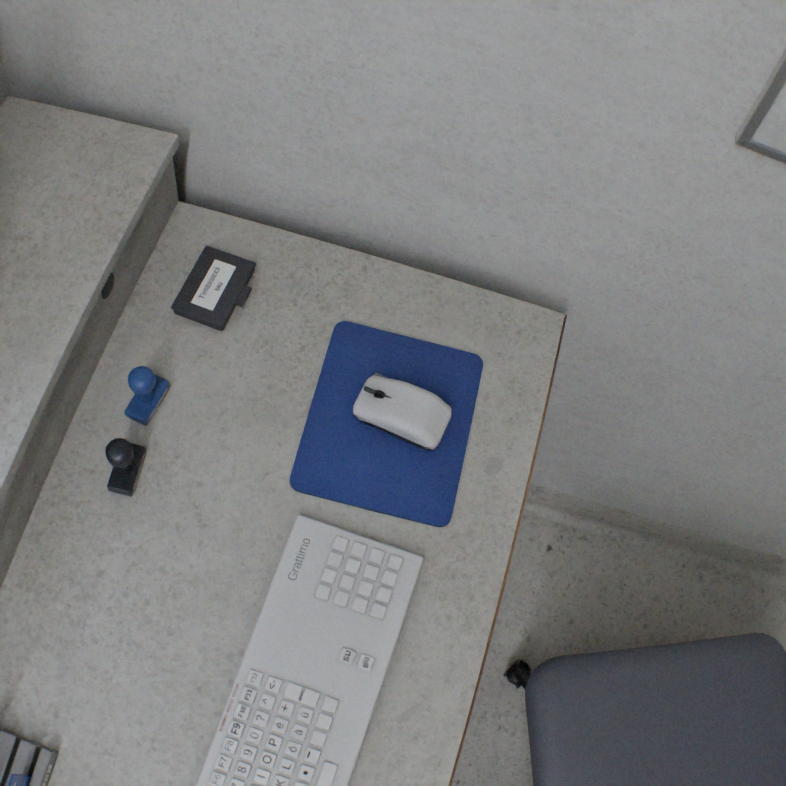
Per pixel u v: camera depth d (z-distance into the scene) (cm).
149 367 107.7
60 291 95.1
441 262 122.2
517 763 163.3
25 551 96.2
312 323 112.6
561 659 127.2
